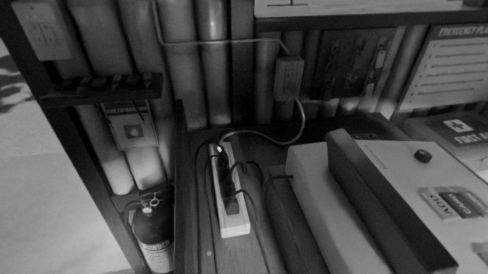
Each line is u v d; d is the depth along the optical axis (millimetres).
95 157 830
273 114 883
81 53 639
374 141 484
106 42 614
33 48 556
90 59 644
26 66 602
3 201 1711
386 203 265
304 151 442
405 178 409
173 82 722
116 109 709
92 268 1379
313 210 373
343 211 346
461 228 342
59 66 627
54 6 529
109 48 623
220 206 510
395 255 267
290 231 395
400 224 246
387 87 893
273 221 498
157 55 668
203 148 700
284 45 696
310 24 651
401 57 824
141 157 843
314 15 641
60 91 584
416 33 774
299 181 416
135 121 744
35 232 1538
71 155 775
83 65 649
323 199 361
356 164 310
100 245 1482
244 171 602
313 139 739
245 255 467
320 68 746
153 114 763
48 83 635
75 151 769
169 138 821
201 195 573
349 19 664
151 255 899
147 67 672
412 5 754
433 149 502
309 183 387
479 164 799
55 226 1572
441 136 808
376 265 290
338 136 351
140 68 677
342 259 304
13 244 1476
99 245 1482
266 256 457
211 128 853
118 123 737
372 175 294
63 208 1676
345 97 830
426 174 429
